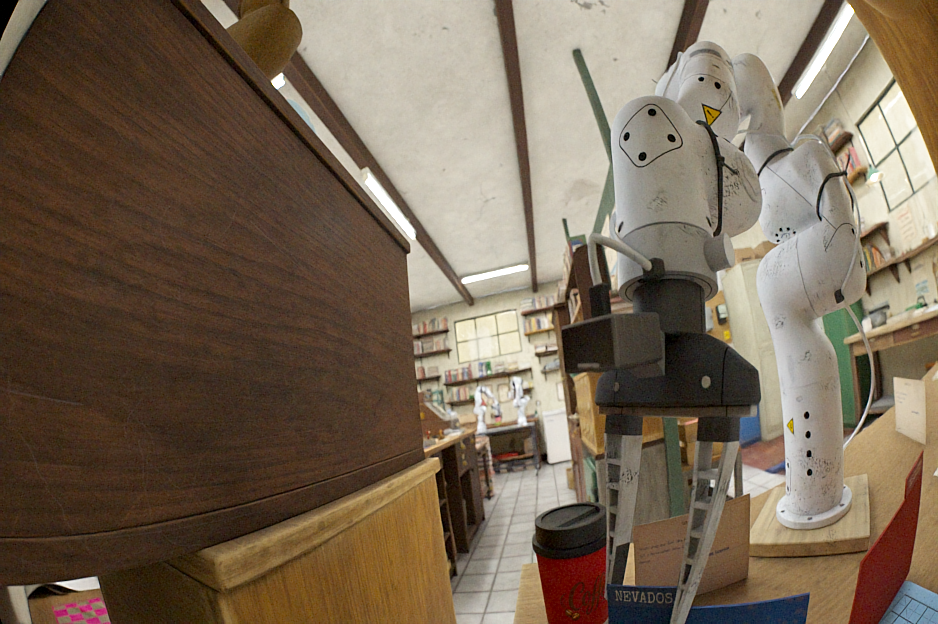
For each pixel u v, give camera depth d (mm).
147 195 122
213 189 180
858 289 201
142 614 139
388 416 434
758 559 267
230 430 180
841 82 1572
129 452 99
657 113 199
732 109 271
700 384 166
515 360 7026
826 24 1056
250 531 175
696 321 182
